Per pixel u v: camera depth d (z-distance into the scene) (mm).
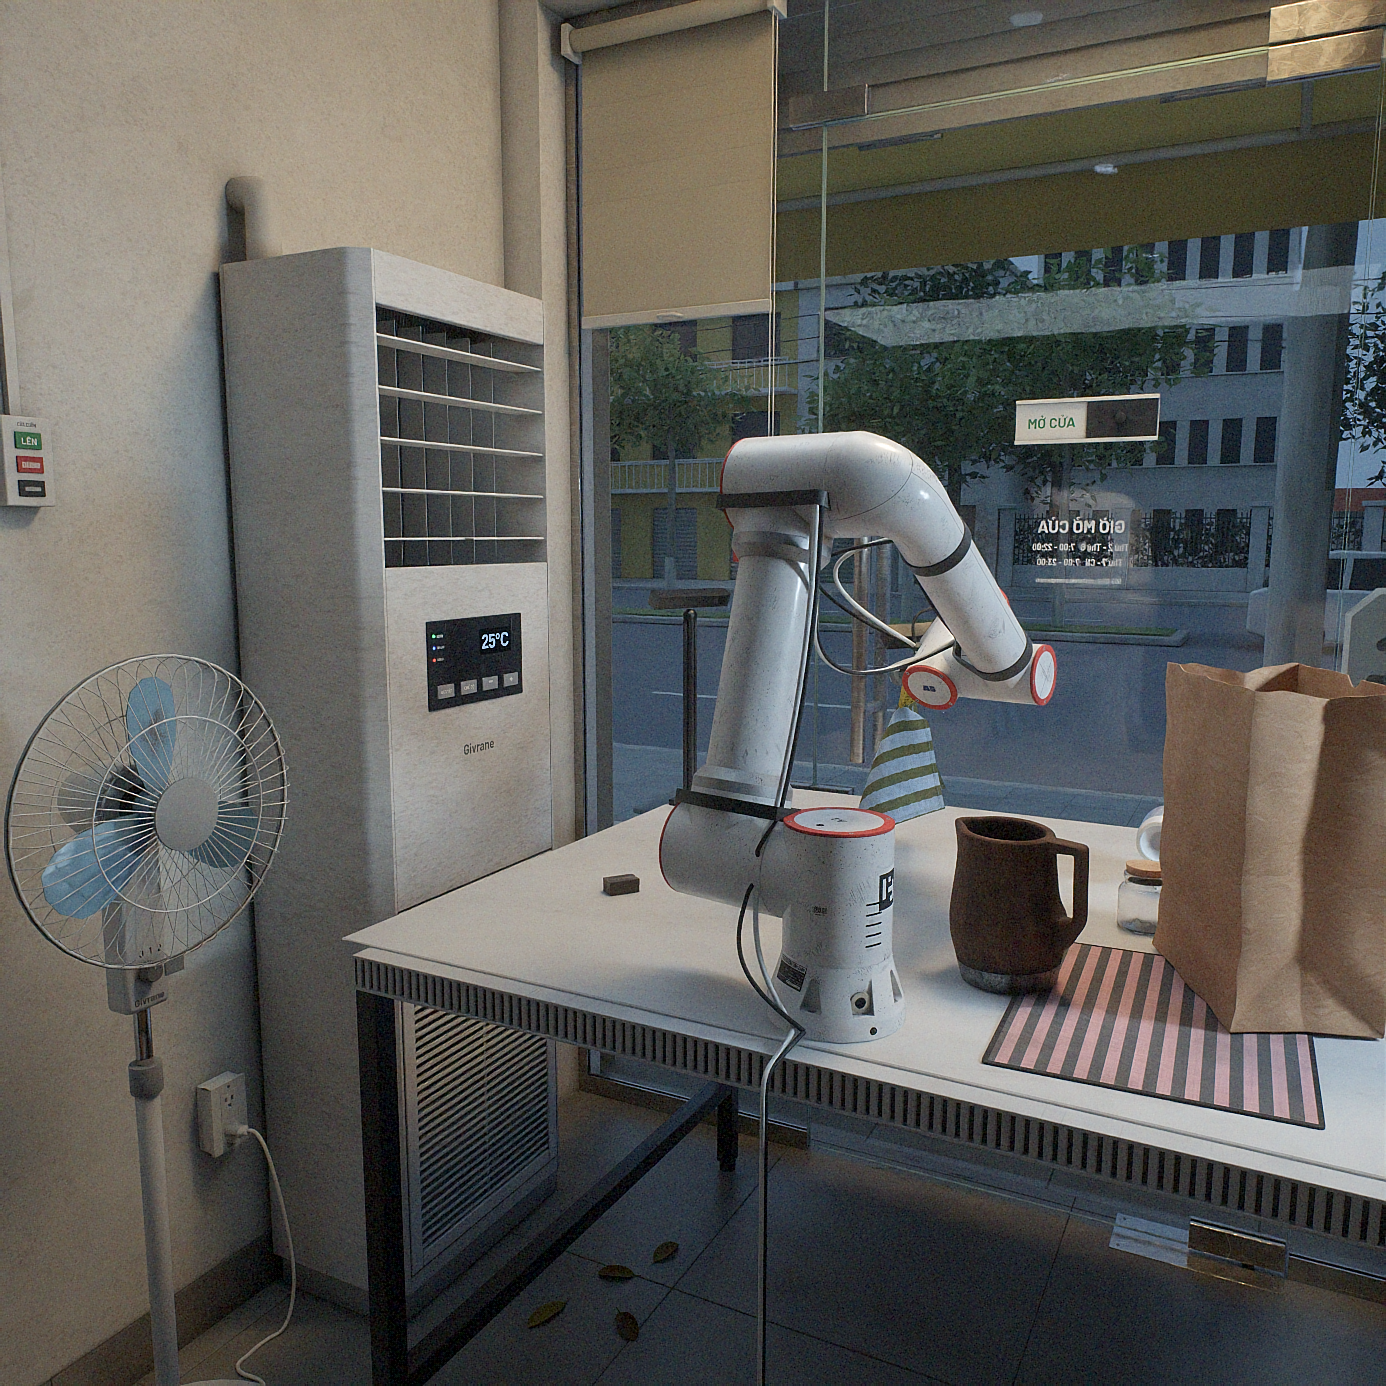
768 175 2265
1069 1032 1171
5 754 1585
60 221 1604
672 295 2392
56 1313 1709
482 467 2137
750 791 1238
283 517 1828
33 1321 1678
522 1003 1279
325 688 1832
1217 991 1209
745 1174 2433
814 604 1198
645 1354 1900
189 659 1487
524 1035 2215
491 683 2031
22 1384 1669
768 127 2254
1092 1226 2253
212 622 1875
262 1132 2042
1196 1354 1902
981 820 1338
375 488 1760
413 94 2207
